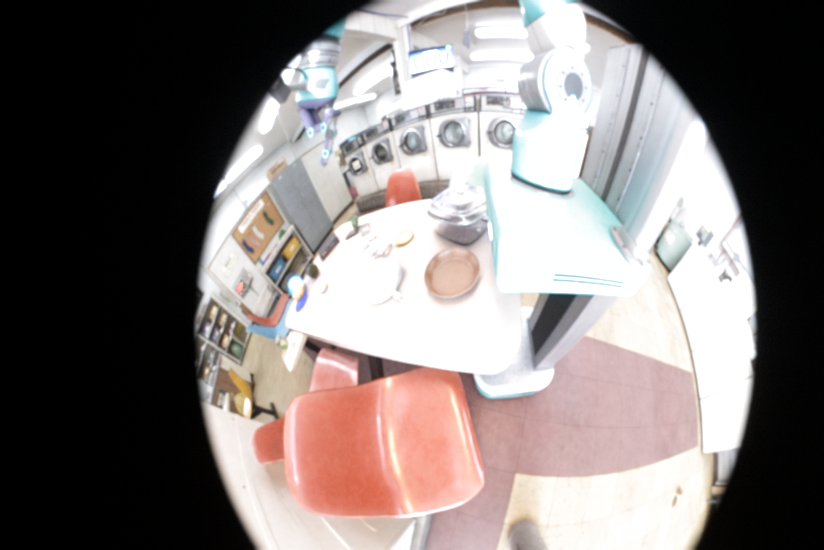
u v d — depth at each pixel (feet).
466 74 7.961
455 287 1.226
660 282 4.567
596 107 6.499
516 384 2.485
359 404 1.428
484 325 1.097
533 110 0.459
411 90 3.361
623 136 0.349
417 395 1.831
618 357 3.284
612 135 0.428
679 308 3.708
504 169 0.830
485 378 2.552
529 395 2.930
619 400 2.821
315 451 0.714
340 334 1.122
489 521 2.118
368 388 1.602
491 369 0.998
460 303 1.179
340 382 1.874
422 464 1.521
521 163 0.630
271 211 2.669
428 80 3.049
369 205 7.414
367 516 0.807
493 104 3.283
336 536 0.588
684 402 2.113
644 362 3.098
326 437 0.889
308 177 4.050
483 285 1.241
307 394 0.818
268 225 2.765
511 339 1.047
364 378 3.383
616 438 2.457
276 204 2.860
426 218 1.743
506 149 4.675
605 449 2.416
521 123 0.531
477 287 1.234
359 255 1.578
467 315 1.135
